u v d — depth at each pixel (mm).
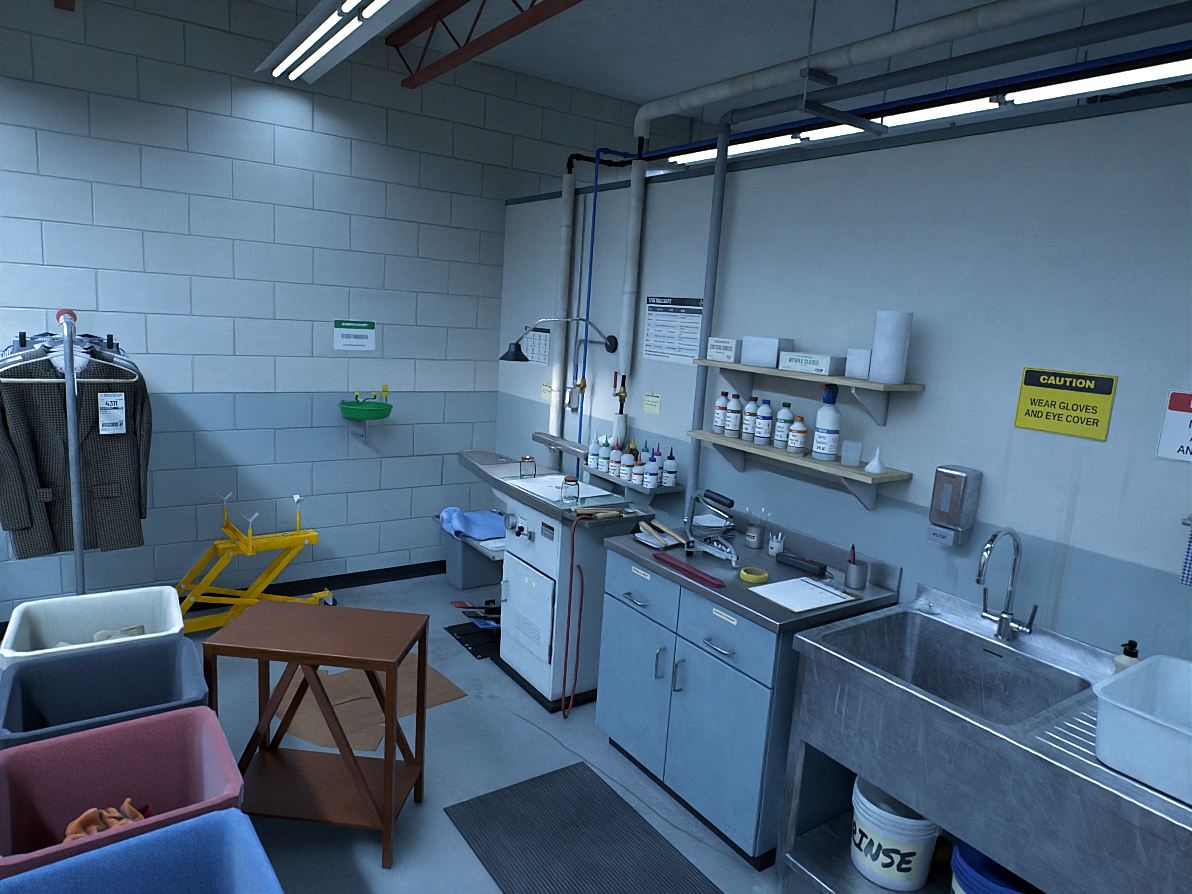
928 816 1898
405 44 4311
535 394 4631
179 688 2314
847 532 2802
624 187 3803
